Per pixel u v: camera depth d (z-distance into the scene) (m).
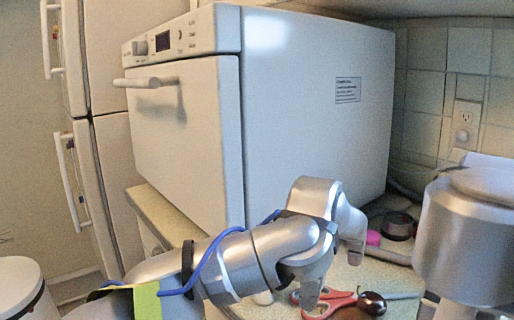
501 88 0.548
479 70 0.579
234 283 0.245
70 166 1.450
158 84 0.477
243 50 0.419
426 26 0.656
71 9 0.709
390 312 0.405
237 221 0.488
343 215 0.280
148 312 0.218
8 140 1.219
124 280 0.247
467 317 0.161
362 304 0.401
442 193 0.110
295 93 0.499
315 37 0.497
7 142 1.218
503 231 0.087
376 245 0.567
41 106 1.291
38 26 1.182
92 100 0.816
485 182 0.101
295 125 0.515
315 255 0.240
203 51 0.417
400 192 0.775
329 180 0.286
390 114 0.712
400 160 0.789
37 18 1.168
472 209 0.095
